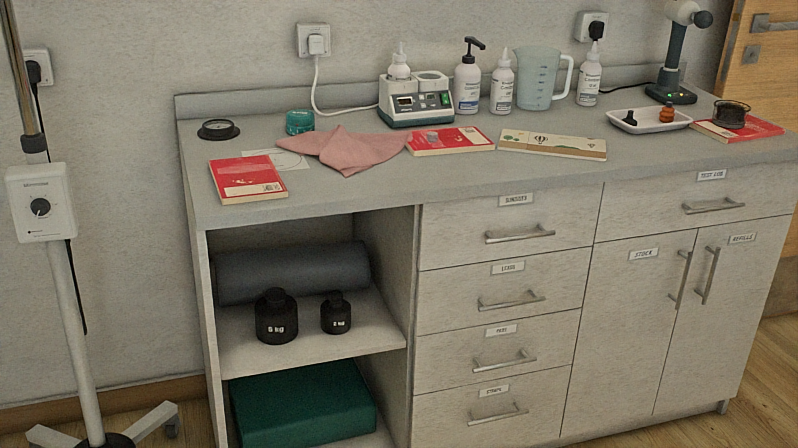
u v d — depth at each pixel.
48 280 1.942
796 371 2.464
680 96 2.050
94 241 1.934
